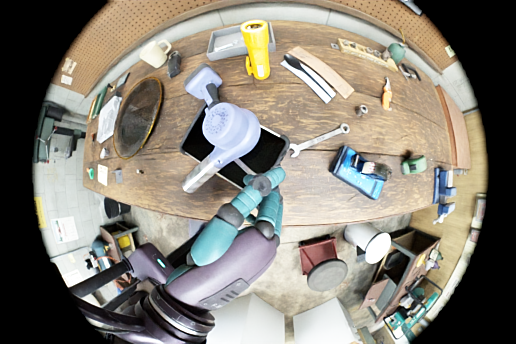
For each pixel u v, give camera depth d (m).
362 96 0.286
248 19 0.315
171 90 0.341
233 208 0.100
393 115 0.274
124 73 0.391
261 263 0.092
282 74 0.308
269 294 1.190
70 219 0.418
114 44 0.171
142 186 0.347
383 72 0.273
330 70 0.287
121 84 0.372
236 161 0.274
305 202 0.301
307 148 0.302
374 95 0.281
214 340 0.570
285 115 0.307
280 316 1.084
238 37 0.319
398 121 0.272
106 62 0.234
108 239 0.888
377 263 1.063
